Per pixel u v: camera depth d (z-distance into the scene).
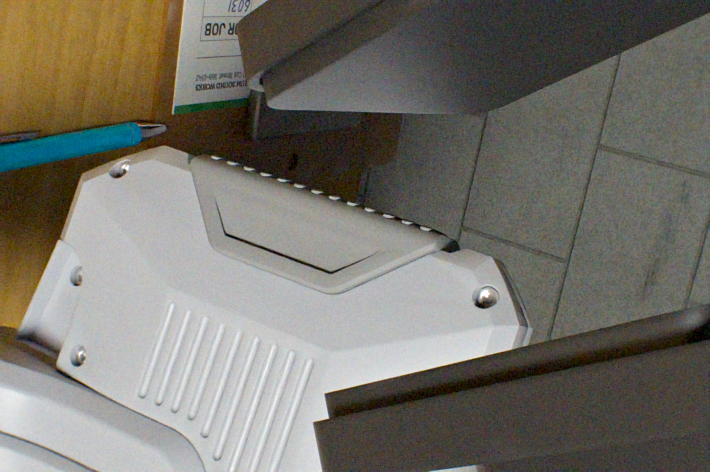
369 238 0.214
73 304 0.243
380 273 0.212
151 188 0.234
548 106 1.876
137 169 0.237
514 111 1.909
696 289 1.771
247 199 0.225
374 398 0.085
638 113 1.797
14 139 0.435
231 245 0.221
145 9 0.477
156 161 0.237
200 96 0.518
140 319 0.224
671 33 1.759
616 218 1.830
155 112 0.497
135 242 0.229
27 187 0.448
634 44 0.099
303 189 0.225
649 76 1.783
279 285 0.217
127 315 0.226
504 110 1.918
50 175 0.457
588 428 0.068
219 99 0.530
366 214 0.218
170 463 0.213
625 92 1.805
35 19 0.427
